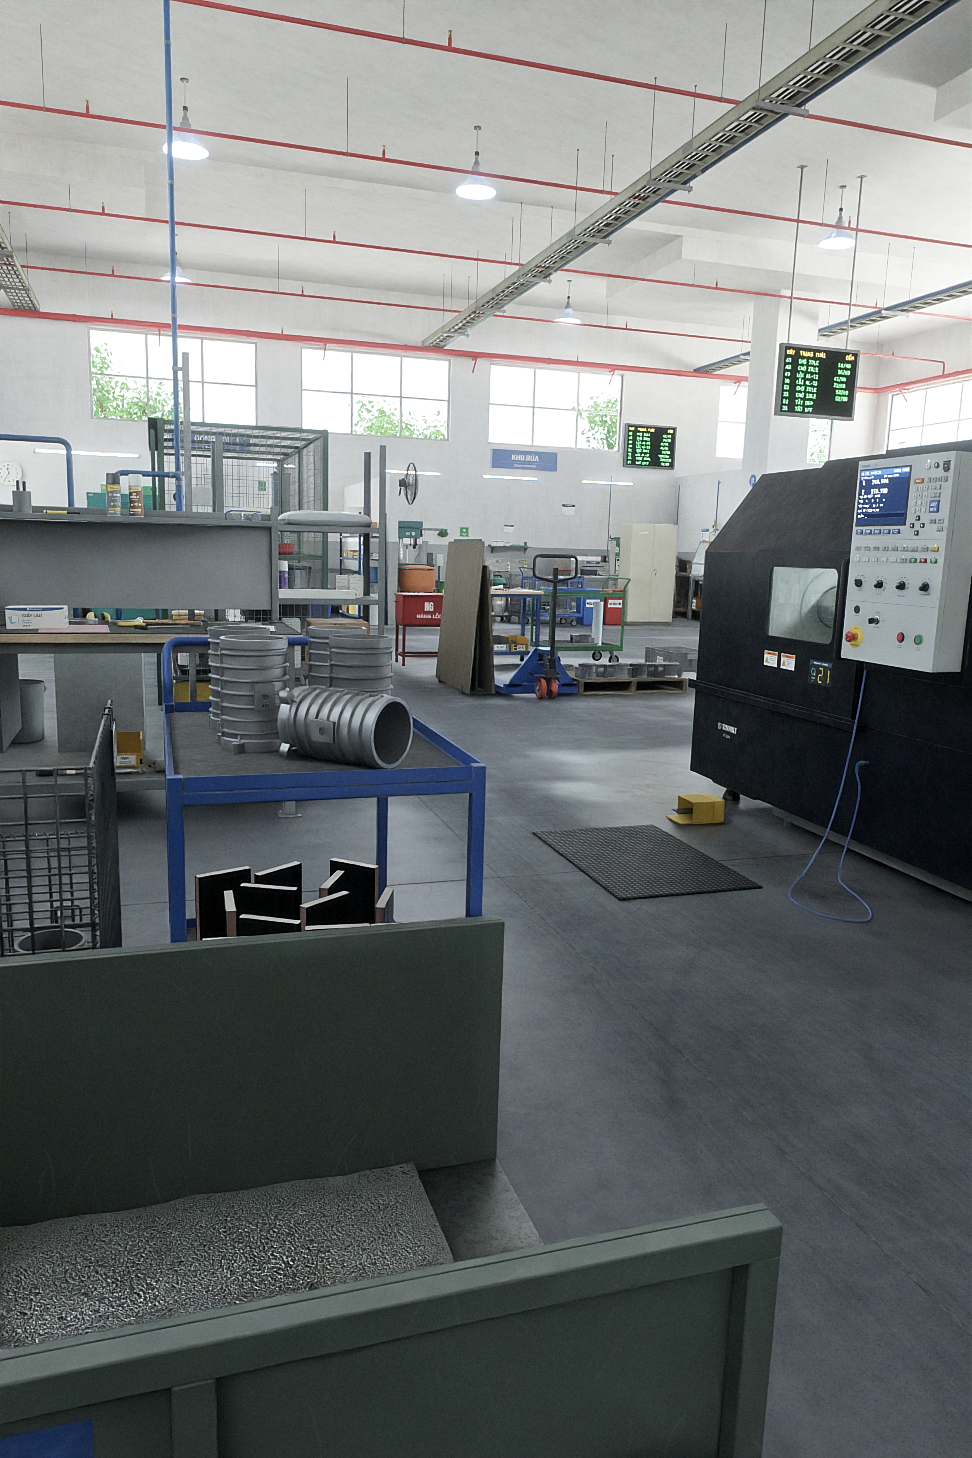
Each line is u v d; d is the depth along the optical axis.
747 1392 1.126
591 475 21.296
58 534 4.787
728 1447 1.147
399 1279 1.000
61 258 17.608
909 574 3.351
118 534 4.867
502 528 20.915
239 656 2.105
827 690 4.126
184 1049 1.826
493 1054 2.023
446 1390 1.039
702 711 5.148
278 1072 1.890
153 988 1.789
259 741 2.137
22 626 4.327
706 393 21.753
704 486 20.767
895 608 3.419
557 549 21.365
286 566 5.799
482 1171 2.025
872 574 3.524
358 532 5.602
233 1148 1.890
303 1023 1.887
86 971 1.748
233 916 2.297
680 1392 1.136
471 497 20.597
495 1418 1.064
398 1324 0.972
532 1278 1.010
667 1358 1.121
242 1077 1.870
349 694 2.037
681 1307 1.114
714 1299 1.126
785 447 17.316
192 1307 1.576
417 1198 1.884
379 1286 0.990
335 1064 1.922
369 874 2.638
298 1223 1.786
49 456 12.195
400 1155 2.000
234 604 5.091
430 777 1.930
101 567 4.871
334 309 19.133
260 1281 1.650
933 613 3.252
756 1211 1.122
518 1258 1.036
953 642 3.274
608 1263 1.035
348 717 1.976
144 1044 1.802
